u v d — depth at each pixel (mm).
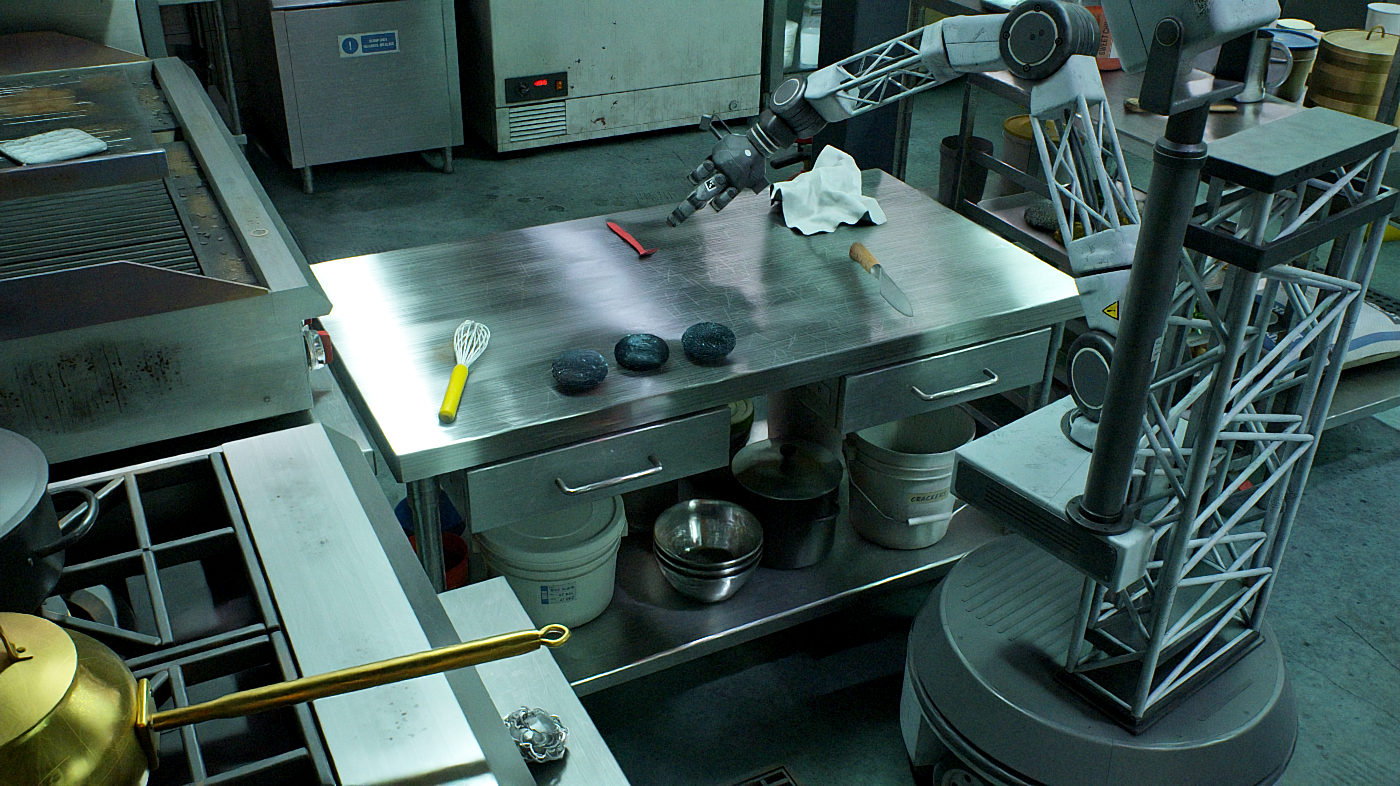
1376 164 1635
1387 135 1598
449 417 1788
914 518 2389
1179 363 1718
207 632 1142
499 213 4295
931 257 2328
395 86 4345
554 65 4622
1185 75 2669
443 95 4437
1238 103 2506
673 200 4427
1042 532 1788
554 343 2012
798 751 2217
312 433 1302
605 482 1852
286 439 1291
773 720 2280
